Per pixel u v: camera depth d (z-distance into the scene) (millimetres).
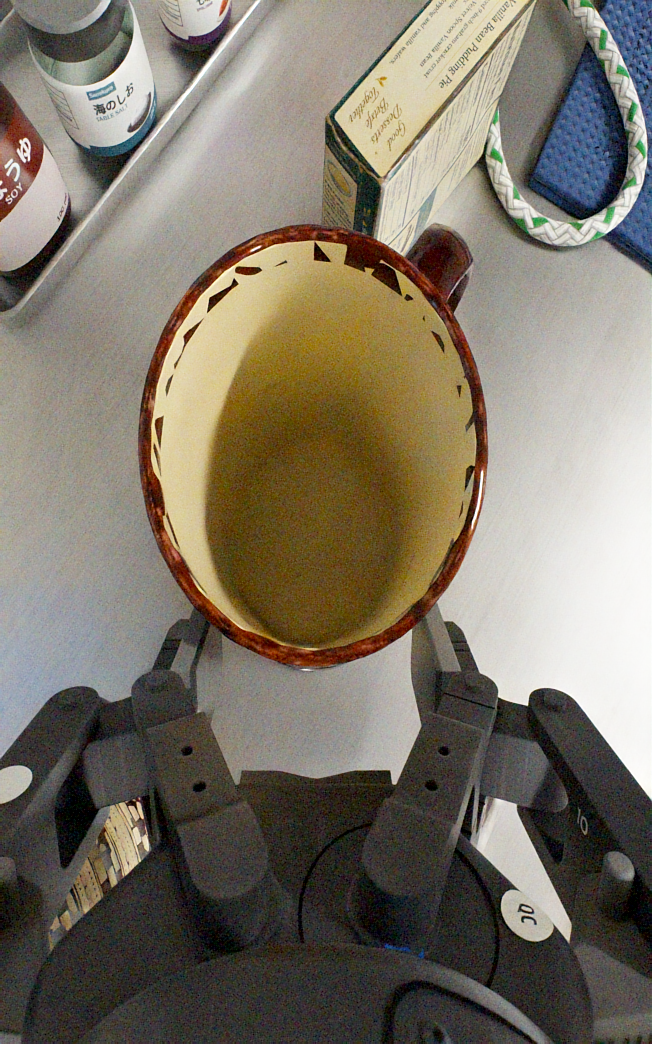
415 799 101
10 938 93
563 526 312
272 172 334
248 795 110
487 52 250
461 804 101
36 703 285
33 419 306
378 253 163
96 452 305
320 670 290
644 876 96
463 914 90
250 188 332
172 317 157
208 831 91
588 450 319
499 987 81
